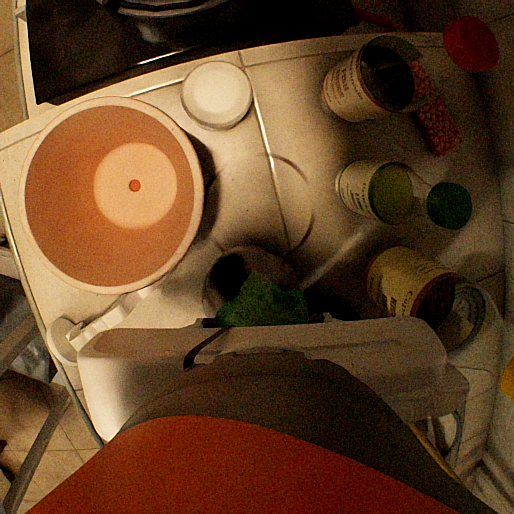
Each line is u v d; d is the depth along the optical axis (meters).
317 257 0.408
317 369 0.103
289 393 0.083
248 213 0.393
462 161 0.396
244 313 0.266
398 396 0.158
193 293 0.407
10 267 1.051
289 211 0.396
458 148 0.392
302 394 0.083
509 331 0.436
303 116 0.375
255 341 0.172
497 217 0.415
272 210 0.394
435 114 0.368
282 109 0.372
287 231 0.400
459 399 0.147
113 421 0.170
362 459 0.053
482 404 0.484
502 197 0.404
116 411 0.169
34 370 1.024
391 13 0.460
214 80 0.304
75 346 0.333
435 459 0.325
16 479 0.659
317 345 0.196
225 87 0.306
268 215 0.395
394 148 0.388
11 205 0.372
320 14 0.375
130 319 0.409
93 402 0.171
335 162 0.388
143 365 0.164
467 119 0.385
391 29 0.427
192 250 0.398
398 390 0.160
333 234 0.404
